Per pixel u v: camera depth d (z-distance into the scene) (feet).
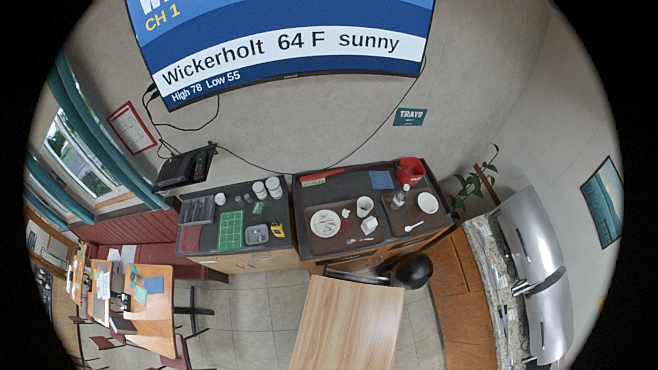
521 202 2.199
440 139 3.520
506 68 1.754
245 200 3.707
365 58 1.740
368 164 3.818
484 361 1.844
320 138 3.095
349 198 3.547
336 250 2.970
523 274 1.972
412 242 3.583
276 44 1.458
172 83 1.407
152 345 1.980
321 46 1.566
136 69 1.119
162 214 3.507
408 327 4.432
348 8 1.194
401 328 4.444
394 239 3.055
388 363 1.858
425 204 3.406
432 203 3.352
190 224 3.301
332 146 3.307
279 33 1.356
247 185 3.685
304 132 2.922
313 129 2.902
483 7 0.907
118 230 3.622
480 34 1.353
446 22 1.354
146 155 2.333
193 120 2.187
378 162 3.851
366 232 3.051
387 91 2.438
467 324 2.886
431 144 3.635
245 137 2.746
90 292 2.006
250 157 3.143
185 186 3.345
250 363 3.799
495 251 2.816
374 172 3.825
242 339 4.266
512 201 2.390
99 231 3.389
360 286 2.617
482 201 4.550
